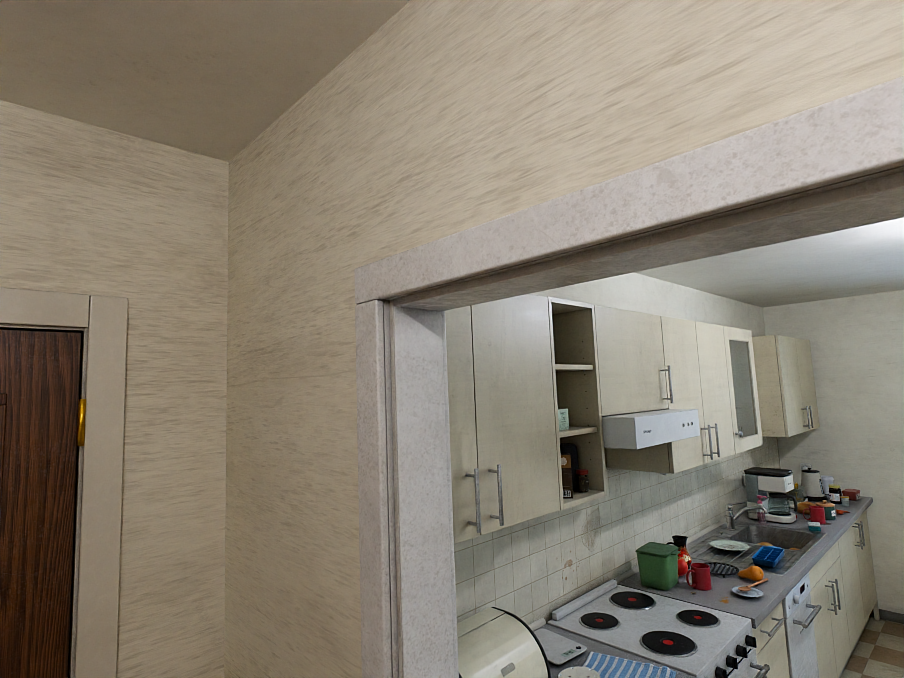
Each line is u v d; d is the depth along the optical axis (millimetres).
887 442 4016
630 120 564
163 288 1272
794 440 4457
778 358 3702
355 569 895
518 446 1608
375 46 929
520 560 2055
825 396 4314
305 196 1091
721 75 498
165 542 1217
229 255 1381
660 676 1687
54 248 1130
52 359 1109
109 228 1206
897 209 463
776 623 2350
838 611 3128
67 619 1080
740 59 487
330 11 878
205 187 1368
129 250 1230
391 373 865
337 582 933
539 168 651
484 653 1582
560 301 1852
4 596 1017
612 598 2299
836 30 434
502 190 693
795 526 3343
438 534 886
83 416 1122
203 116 1186
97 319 1157
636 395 2167
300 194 1108
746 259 2796
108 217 1207
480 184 723
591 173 596
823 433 4312
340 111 1005
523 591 2048
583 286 2615
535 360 1714
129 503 1176
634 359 2188
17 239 1088
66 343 1128
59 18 870
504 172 692
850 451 4177
